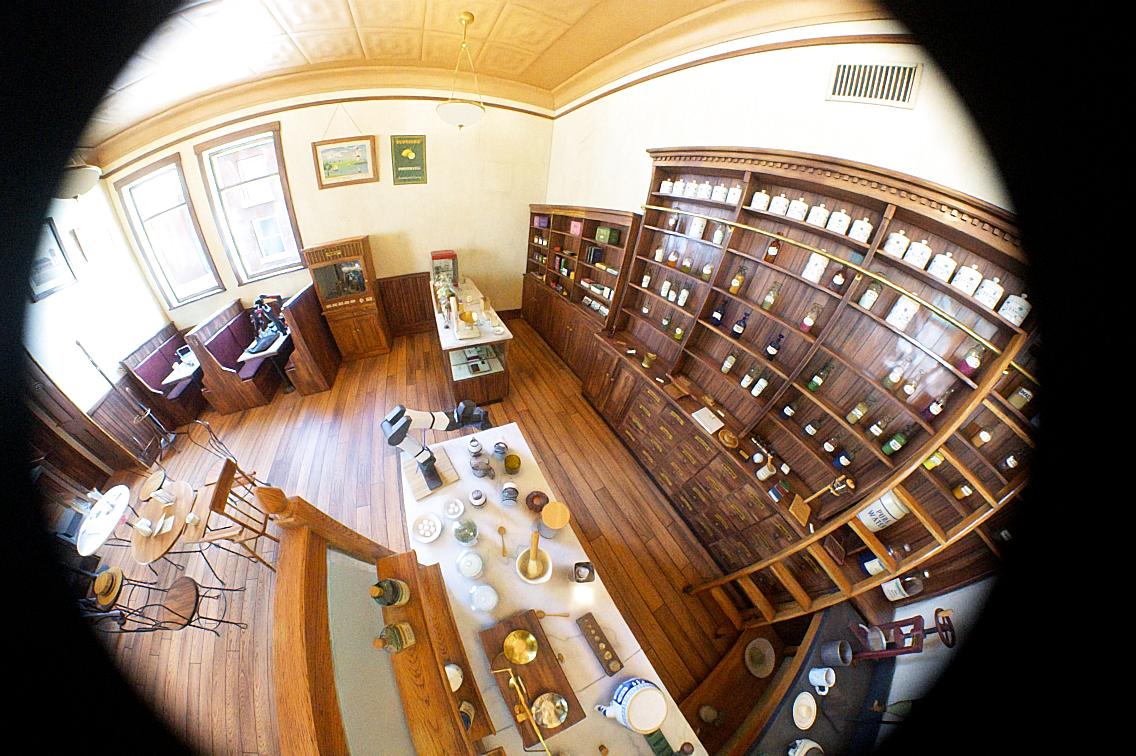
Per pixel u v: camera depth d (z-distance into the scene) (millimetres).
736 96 743
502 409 2587
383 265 2886
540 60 1407
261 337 2094
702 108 972
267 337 2082
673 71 956
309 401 2316
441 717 169
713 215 1265
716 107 890
